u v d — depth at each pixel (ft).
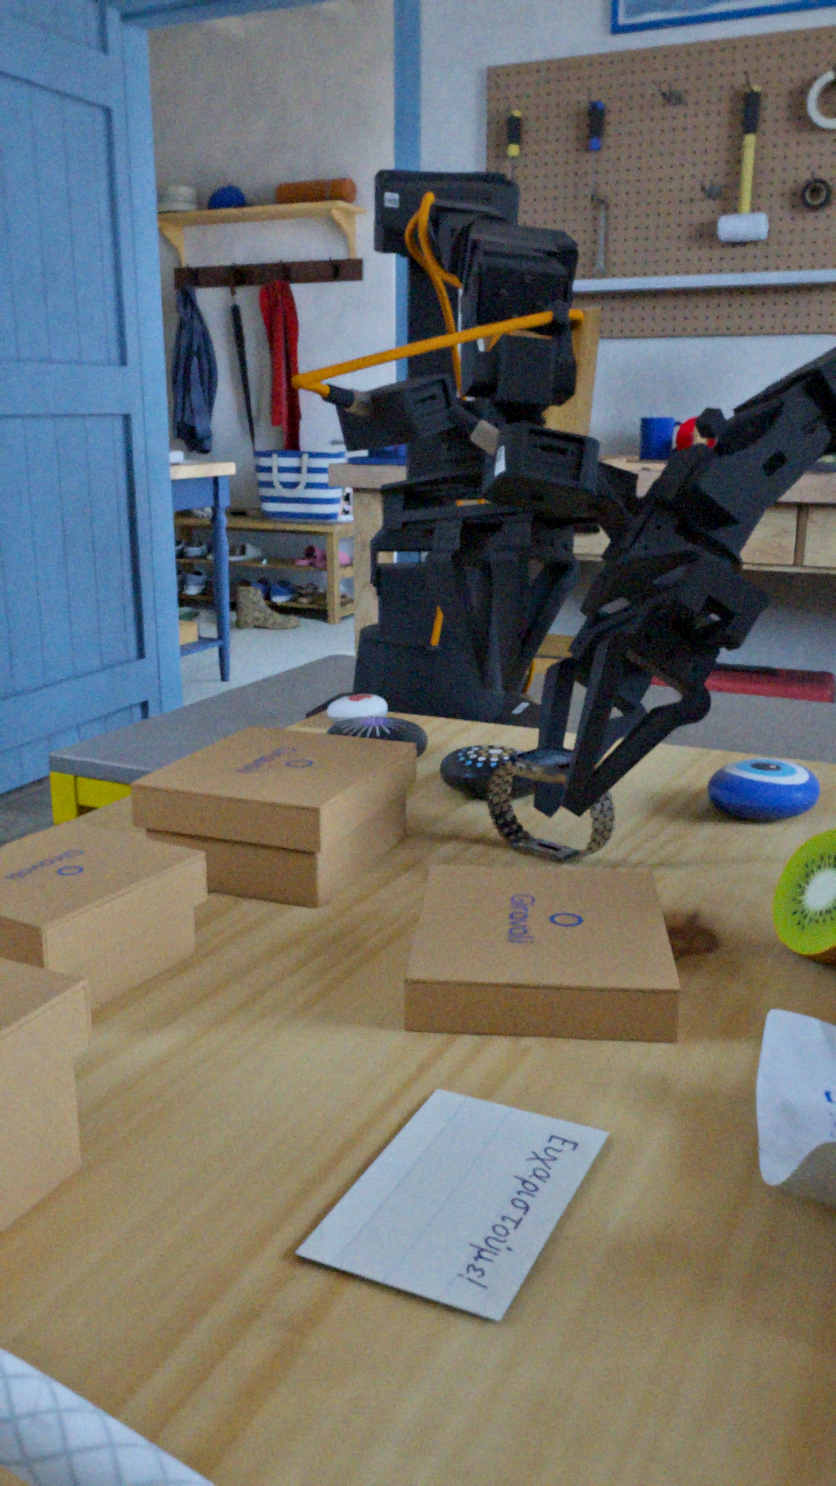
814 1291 0.980
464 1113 1.219
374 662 3.459
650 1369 0.901
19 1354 0.915
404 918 1.689
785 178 8.978
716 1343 0.926
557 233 2.406
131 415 11.707
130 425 11.732
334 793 1.721
